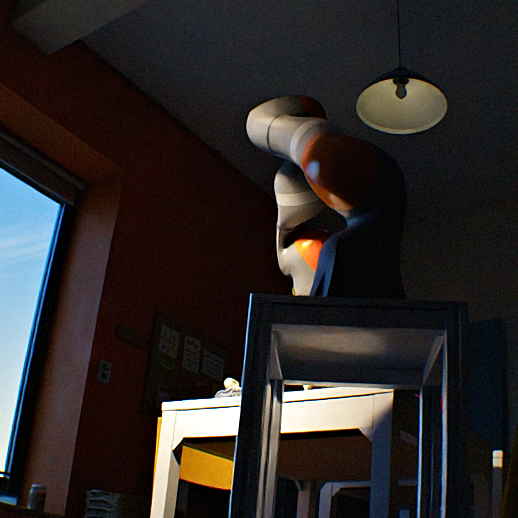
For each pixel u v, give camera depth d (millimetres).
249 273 5091
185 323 4398
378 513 1483
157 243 4321
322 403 1687
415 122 3211
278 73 4182
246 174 5229
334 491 2538
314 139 1583
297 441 1803
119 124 4226
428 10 3593
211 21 3828
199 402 1896
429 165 4902
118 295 3957
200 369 4411
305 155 1569
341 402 1658
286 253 2023
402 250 5567
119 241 4046
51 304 4030
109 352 3812
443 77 4061
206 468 2363
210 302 4649
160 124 4559
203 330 4532
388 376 1527
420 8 3587
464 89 4135
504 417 4521
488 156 4728
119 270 4002
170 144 4608
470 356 4809
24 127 3854
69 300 3990
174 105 4548
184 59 4135
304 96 1890
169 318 4250
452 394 1144
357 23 3742
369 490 2569
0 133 3837
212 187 4912
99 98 4116
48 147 4023
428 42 3812
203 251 4691
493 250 5105
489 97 4173
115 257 3994
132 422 3847
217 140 4867
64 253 4189
